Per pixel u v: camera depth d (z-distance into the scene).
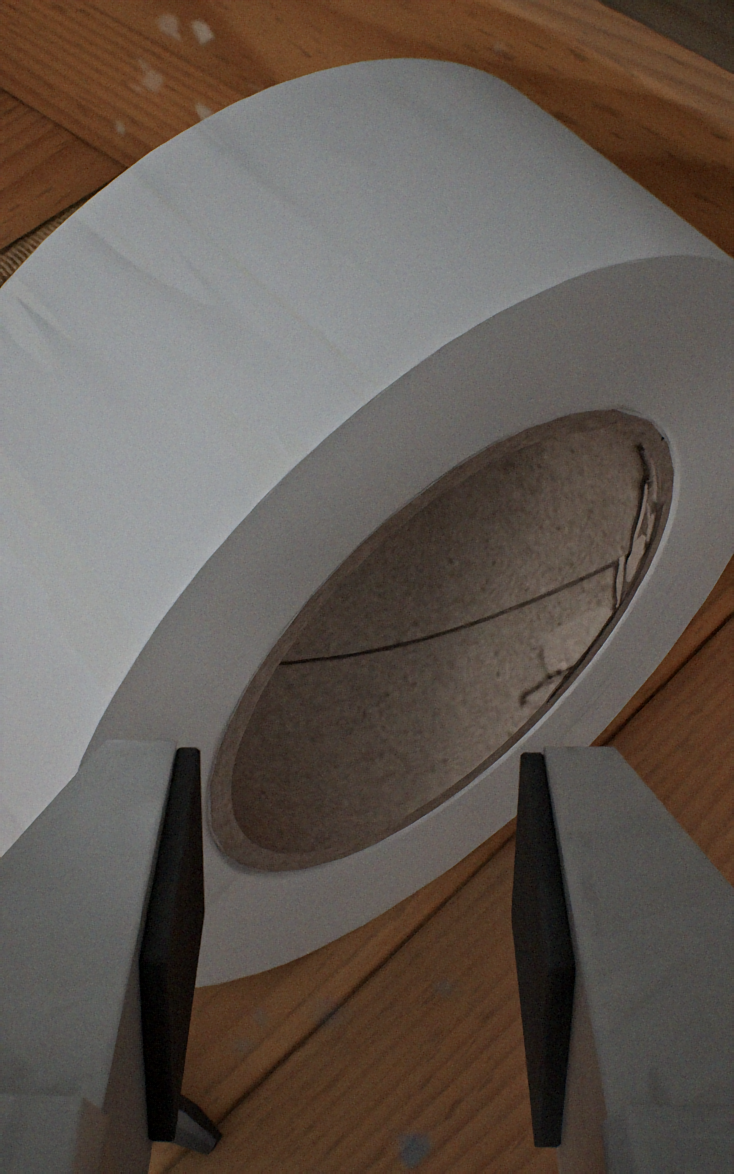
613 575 0.241
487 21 0.272
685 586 0.251
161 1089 0.145
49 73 0.349
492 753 0.247
